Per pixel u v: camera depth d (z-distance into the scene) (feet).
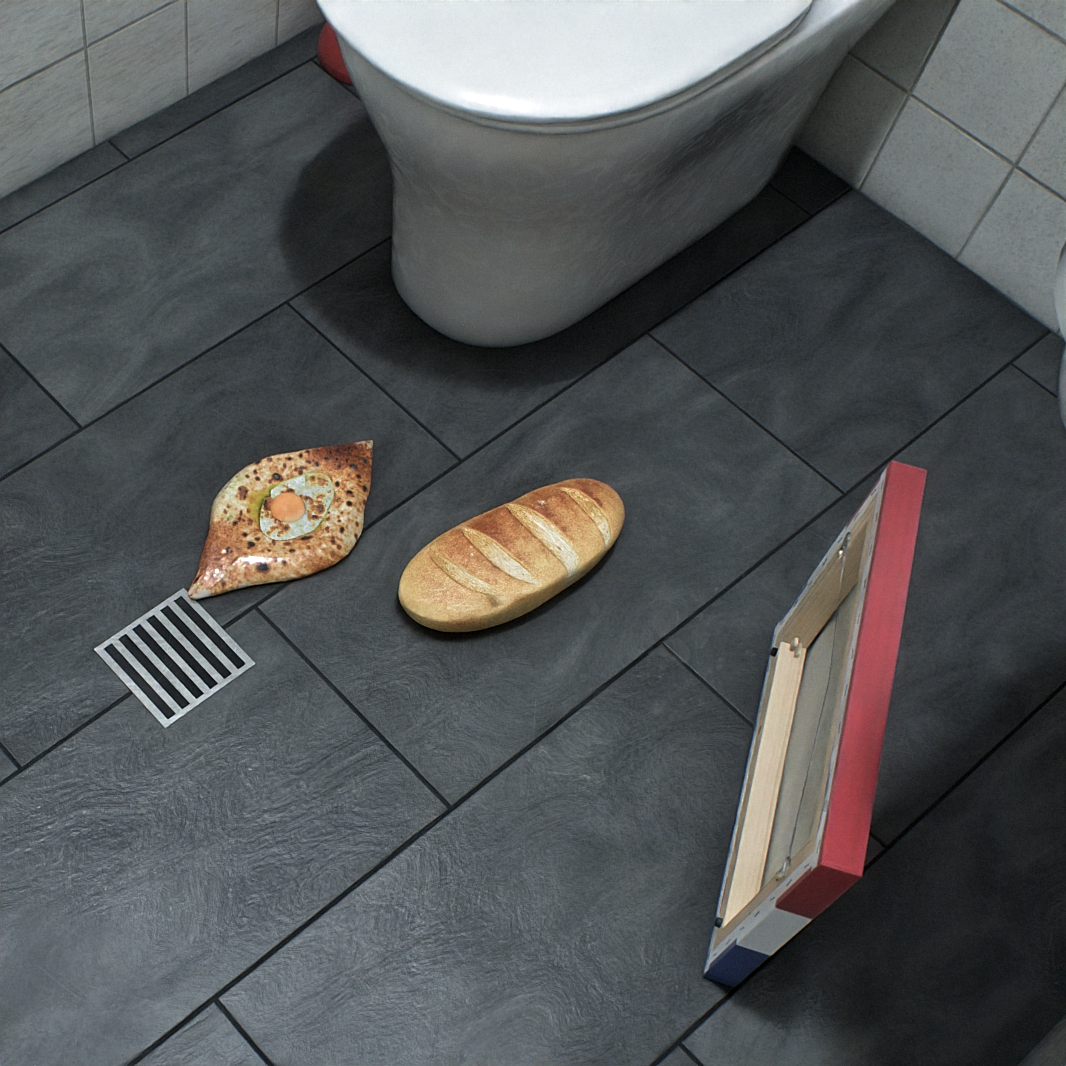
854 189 6.170
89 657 5.054
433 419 5.561
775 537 5.347
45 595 5.165
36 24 5.491
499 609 4.980
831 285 5.919
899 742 4.971
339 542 5.202
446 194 4.909
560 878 4.718
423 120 4.503
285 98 6.349
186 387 5.606
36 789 4.821
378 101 4.632
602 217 5.068
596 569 5.266
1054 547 5.353
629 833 4.795
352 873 4.710
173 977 4.540
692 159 5.104
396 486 5.414
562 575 5.035
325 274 5.886
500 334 5.635
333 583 5.214
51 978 4.529
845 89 5.931
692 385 5.665
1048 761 4.951
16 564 5.222
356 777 4.867
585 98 4.246
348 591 5.200
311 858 4.731
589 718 4.987
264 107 6.320
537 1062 4.442
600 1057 4.454
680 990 4.556
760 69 4.581
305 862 4.724
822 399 5.648
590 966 4.585
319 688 5.018
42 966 4.546
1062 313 2.405
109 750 4.892
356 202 6.073
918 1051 4.484
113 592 5.177
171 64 6.126
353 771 4.876
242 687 5.013
